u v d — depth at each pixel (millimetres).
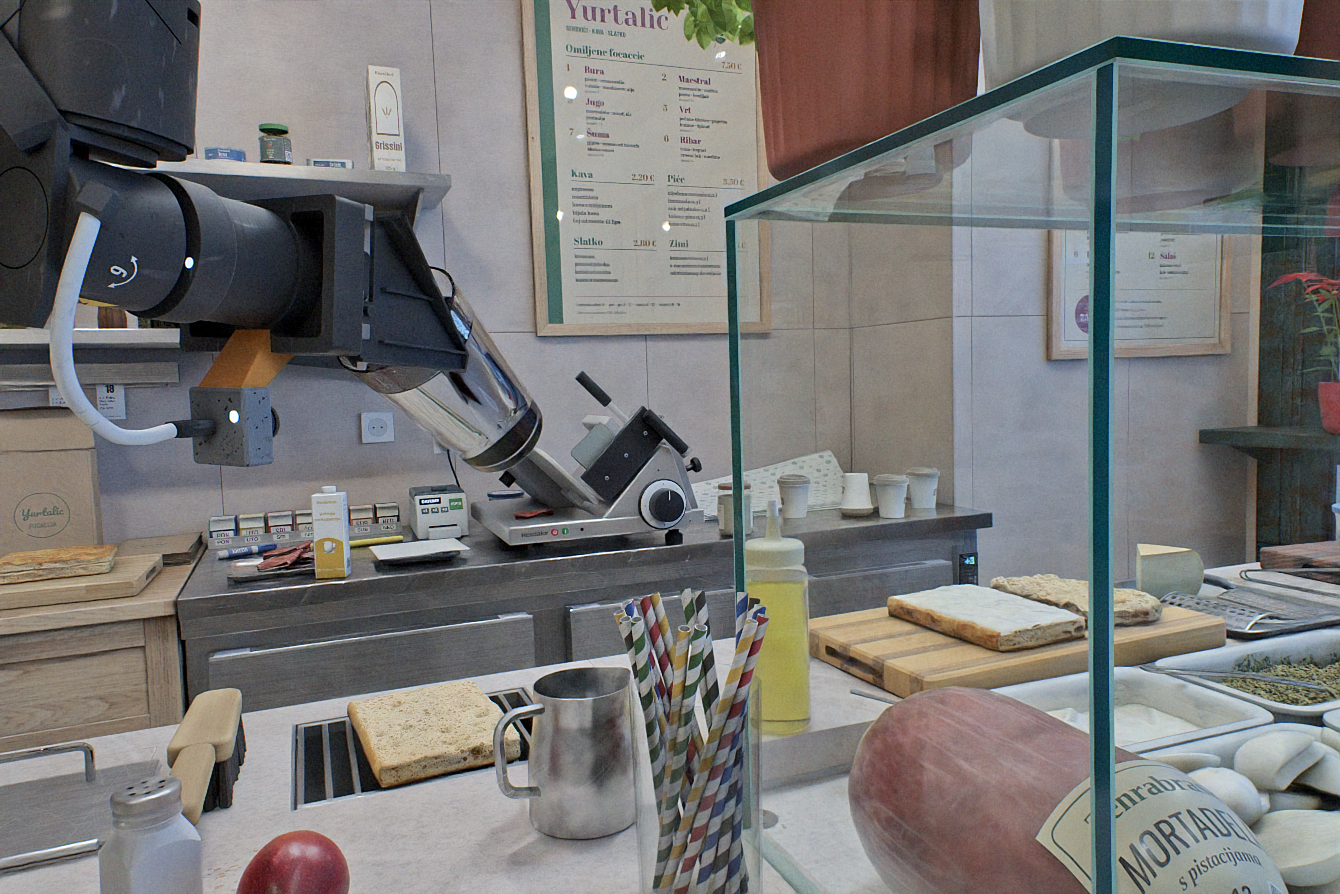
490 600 2023
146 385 2334
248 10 2386
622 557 2105
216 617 1821
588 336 2772
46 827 759
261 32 2400
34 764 907
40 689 1731
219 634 1825
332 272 417
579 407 2773
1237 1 402
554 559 2045
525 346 2701
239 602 1811
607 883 652
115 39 340
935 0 556
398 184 2257
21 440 2097
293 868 572
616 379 2813
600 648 2121
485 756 858
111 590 1794
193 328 458
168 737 960
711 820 596
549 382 2734
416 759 829
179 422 408
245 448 417
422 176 2275
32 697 1728
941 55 565
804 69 578
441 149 2580
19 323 344
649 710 599
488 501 2482
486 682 1092
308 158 2455
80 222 333
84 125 340
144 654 1790
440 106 2573
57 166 336
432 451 2617
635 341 2829
